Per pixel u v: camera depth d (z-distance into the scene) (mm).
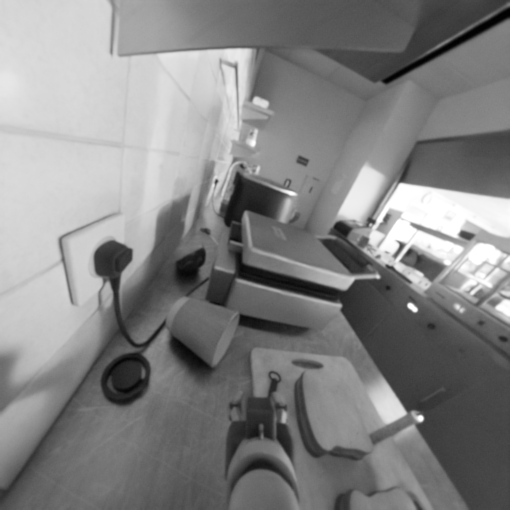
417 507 192
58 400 176
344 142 2525
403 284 1237
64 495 139
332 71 1976
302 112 2346
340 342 457
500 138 1193
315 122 2404
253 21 119
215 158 876
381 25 120
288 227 576
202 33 121
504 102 1186
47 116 98
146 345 294
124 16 114
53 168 113
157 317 351
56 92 99
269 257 344
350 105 2306
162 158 286
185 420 222
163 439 198
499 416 654
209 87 401
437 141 1697
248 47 127
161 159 283
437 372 934
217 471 188
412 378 1041
